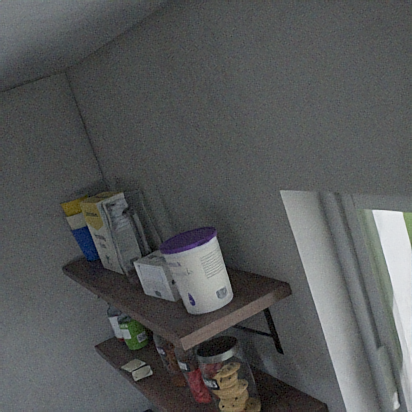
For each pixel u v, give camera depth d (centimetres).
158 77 136.4
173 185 153.2
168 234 170.3
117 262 164.9
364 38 77.0
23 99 192.3
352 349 118.8
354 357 119.1
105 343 200.2
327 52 84.4
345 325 117.7
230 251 138.7
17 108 191.7
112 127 177.1
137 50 140.7
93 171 203.0
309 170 99.6
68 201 192.9
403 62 72.7
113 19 116.2
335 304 116.4
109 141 184.4
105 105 175.1
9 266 192.8
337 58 83.1
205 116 124.1
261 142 109.2
